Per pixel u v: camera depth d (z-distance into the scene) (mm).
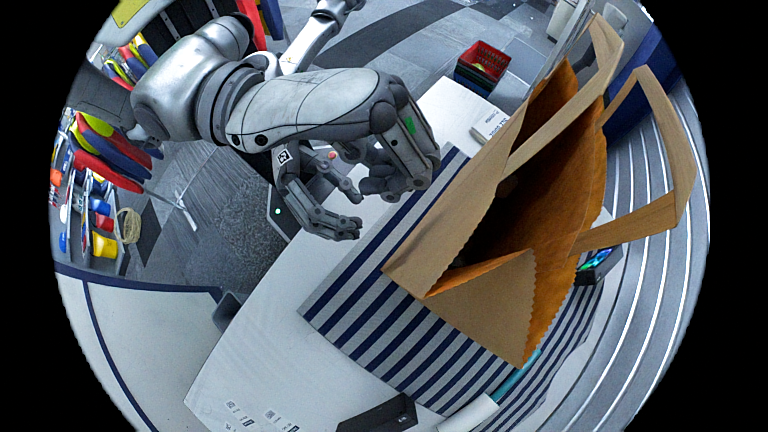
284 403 266
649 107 280
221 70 101
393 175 163
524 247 145
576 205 99
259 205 1323
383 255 344
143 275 1152
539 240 127
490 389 267
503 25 2027
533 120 177
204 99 100
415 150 133
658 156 248
